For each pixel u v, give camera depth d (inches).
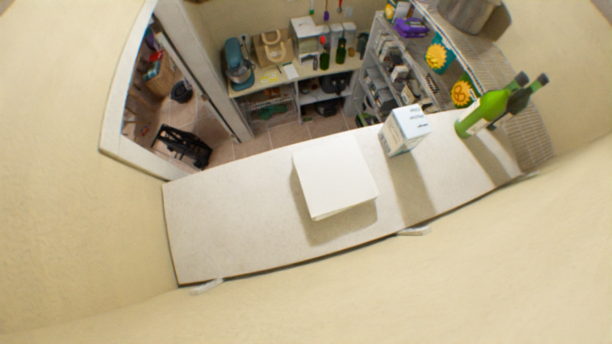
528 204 8.33
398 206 20.57
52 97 6.78
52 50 5.73
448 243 9.62
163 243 19.04
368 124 83.63
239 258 19.45
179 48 40.19
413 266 8.41
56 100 7.22
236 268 19.22
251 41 64.18
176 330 6.27
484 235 7.87
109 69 13.25
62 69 7.28
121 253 12.52
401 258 10.66
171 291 16.88
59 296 5.35
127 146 15.74
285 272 17.81
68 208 8.17
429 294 5.08
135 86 106.59
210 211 20.51
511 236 5.88
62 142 8.11
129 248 13.70
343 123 102.69
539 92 22.59
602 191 2.99
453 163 21.63
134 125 105.05
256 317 7.31
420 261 8.72
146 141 102.12
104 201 12.06
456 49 28.55
